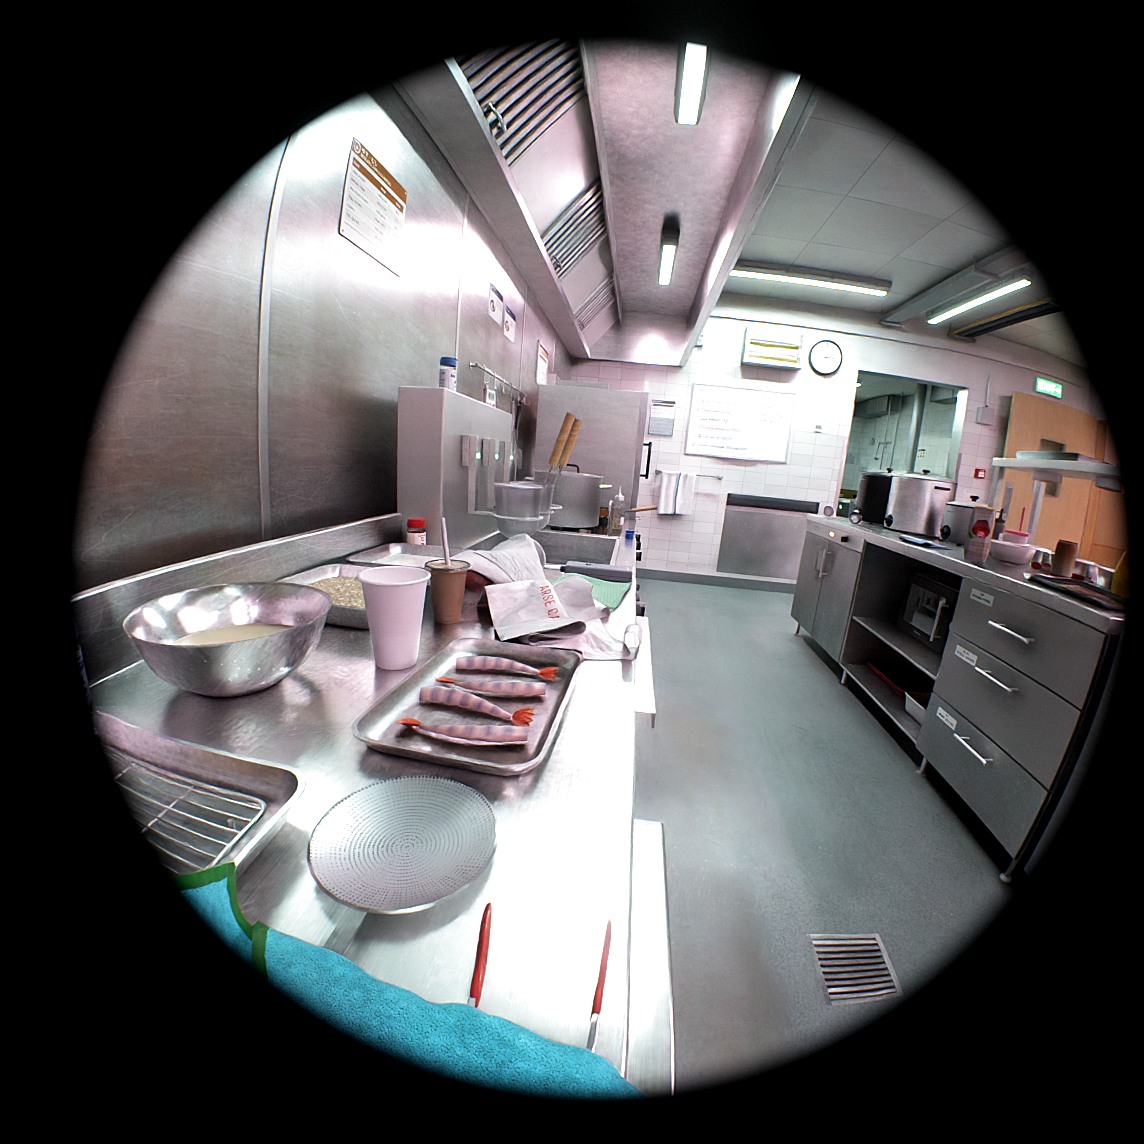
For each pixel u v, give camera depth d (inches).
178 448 23.26
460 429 45.69
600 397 97.27
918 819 55.98
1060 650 41.34
